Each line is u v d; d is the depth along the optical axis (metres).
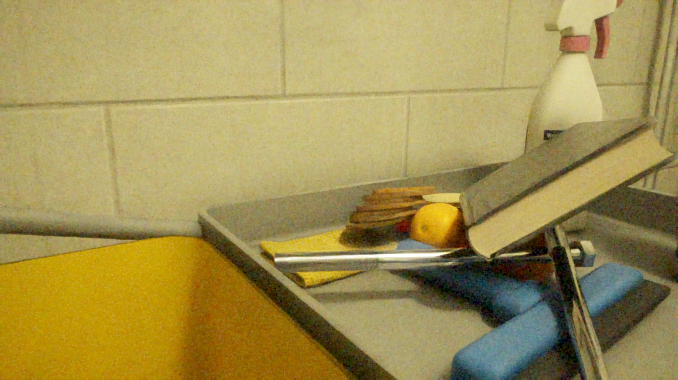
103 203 0.538
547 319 0.372
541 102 0.610
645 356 0.380
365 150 0.711
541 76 0.883
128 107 0.530
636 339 0.402
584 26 0.591
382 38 0.684
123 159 0.539
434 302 0.459
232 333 0.445
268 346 0.376
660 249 0.594
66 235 0.462
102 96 0.514
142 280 0.489
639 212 0.663
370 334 0.405
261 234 0.596
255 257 0.419
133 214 0.557
